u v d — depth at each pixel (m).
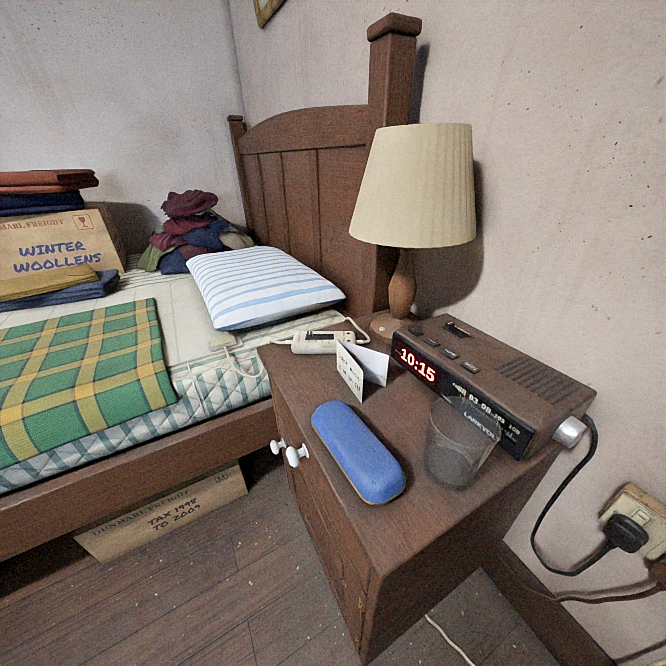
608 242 0.384
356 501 0.334
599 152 0.368
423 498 0.335
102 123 1.353
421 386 0.497
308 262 1.142
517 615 0.698
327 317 0.880
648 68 0.315
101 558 0.792
